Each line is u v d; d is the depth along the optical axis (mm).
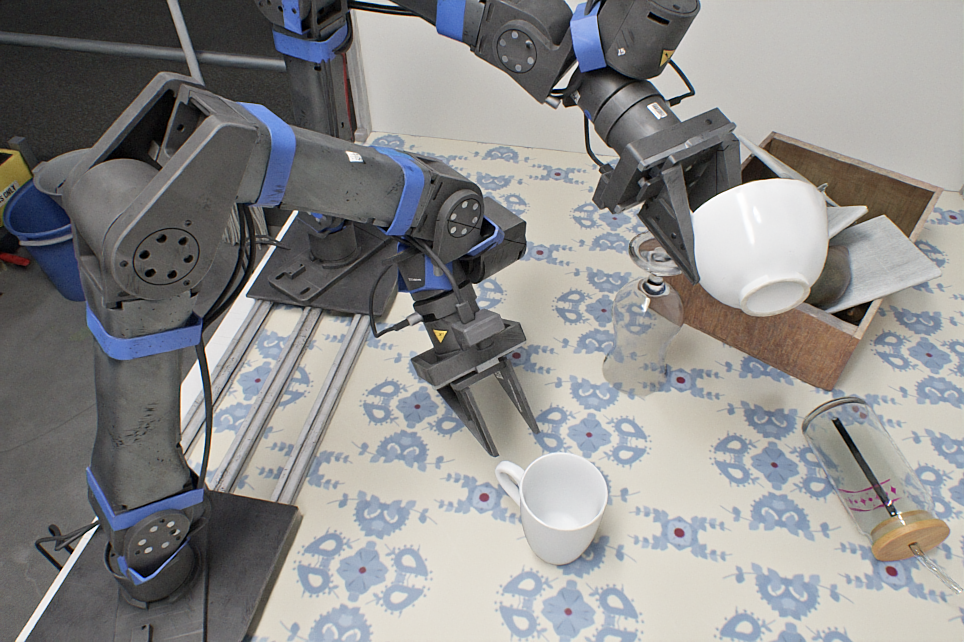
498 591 663
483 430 649
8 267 2052
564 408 813
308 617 648
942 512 717
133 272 408
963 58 963
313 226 877
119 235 392
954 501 725
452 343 652
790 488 737
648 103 568
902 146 1068
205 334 1858
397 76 1159
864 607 650
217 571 652
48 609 629
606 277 971
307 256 952
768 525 708
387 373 853
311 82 735
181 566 616
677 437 784
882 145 1074
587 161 1172
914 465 756
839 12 953
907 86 1004
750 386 834
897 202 975
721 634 634
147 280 417
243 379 848
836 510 719
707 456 766
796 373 837
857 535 700
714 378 843
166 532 559
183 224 412
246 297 918
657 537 700
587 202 1092
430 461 765
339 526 712
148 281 418
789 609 649
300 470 735
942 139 1048
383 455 771
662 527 708
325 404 795
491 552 691
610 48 552
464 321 595
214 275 2022
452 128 1208
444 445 779
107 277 414
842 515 715
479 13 584
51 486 1540
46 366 1785
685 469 755
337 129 754
